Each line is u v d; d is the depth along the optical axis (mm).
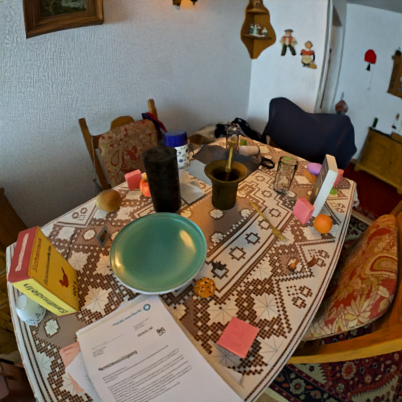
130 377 217
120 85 934
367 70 1636
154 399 190
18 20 357
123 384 204
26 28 389
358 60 1659
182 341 277
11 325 540
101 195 565
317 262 427
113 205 572
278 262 441
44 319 298
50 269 290
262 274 418
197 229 522
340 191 671
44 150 788
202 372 234
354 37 1496
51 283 273
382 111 1755
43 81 622
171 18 886
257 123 1986
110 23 684
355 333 715
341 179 744
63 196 981
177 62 1108
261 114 1890
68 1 456
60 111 764
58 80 676
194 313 351
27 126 665
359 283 297
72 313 320
